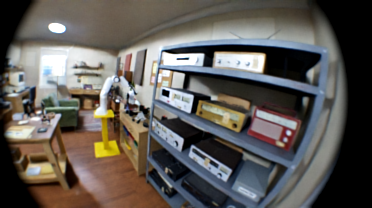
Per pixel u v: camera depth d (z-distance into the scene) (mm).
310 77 452
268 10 612
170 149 918
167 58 986
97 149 1718
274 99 687
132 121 1519
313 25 337
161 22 1611
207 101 789
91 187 969
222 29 993
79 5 911
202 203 695
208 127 648
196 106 851
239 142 503
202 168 723
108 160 1566
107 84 1586
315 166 188
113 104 2477
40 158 726
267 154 388
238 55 554
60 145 1047
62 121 1747
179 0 976
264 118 508
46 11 741
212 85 1128
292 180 315
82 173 1113
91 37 2455
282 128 415
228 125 619
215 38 1066
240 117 566
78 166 1195
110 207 811
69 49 2695
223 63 632
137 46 2573
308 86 262
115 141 2128
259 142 481
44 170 646
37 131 580
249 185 458
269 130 470
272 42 365
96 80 3698
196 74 1252
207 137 1036
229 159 674
